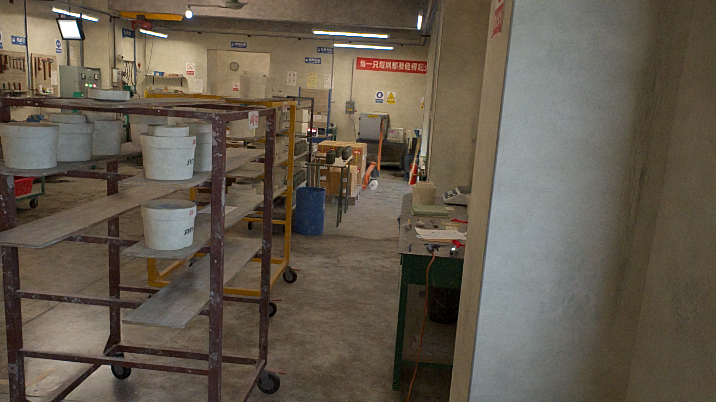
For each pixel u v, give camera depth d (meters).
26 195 6.492
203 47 12.337
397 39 11.940
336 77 12.203
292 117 4.440
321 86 12.268
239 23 12.171
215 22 12.212
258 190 3.921
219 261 2.064
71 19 5.430
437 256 2.934
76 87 9.582
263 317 2.913
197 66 12.427
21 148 1.913
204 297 2.192
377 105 12.237
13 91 8.119
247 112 2.270
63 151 2.138
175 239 1.943
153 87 12.604
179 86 12.547
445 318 3.563
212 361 2.143
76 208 2.455
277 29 12.123
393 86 12.131
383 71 12.090
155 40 12.402
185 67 12.455
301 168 8.127
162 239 1.929
